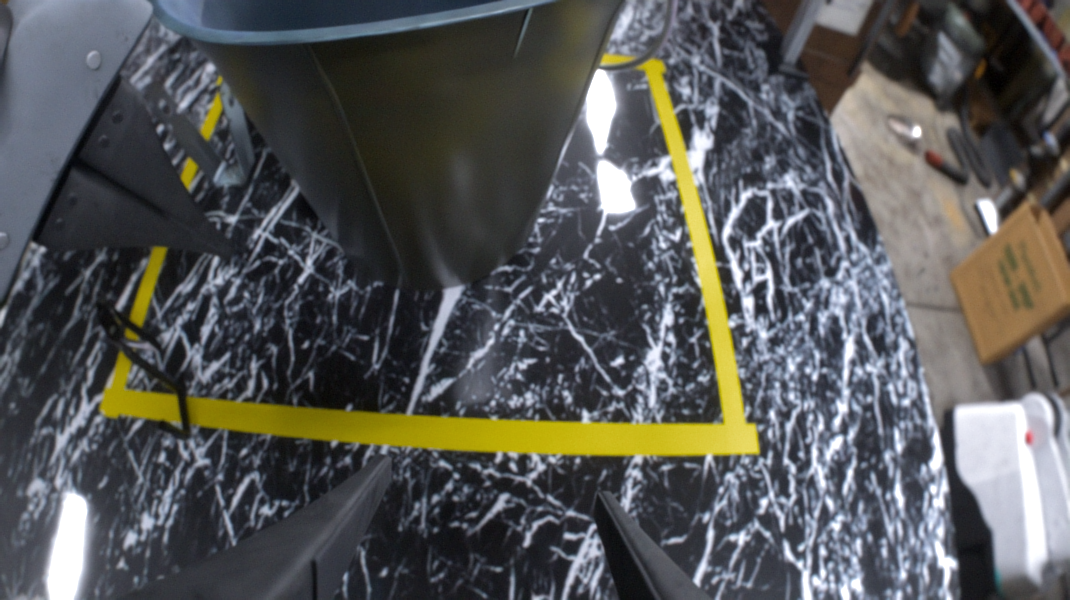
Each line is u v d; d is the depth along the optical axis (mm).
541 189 297
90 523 310
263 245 400
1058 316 682
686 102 435
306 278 381
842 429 289
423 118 184
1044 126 1269
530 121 208
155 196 175
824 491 273
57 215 134
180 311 381
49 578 292
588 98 442
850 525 260
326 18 351
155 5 165
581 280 359
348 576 288
